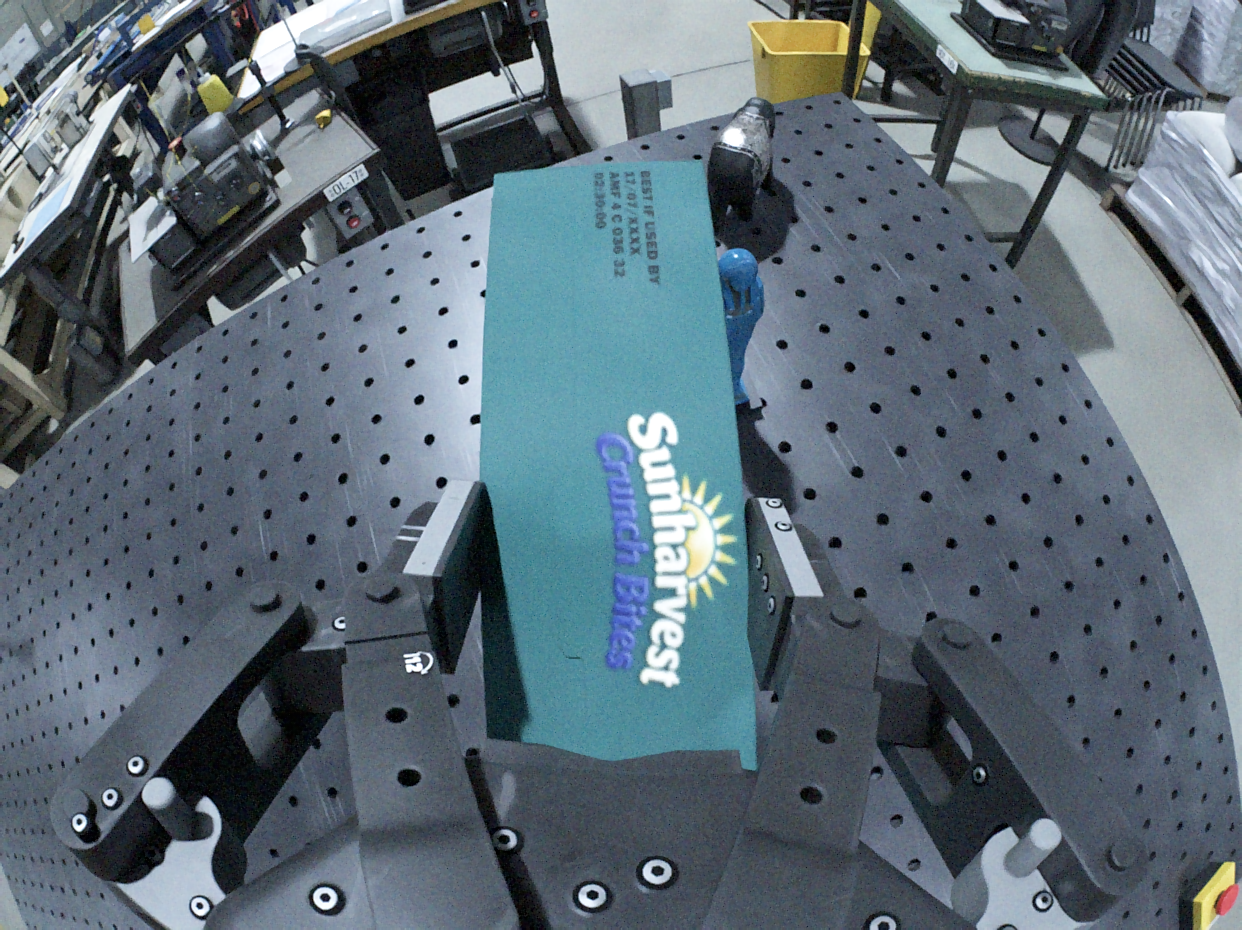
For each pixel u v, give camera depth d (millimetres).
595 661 119
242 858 55
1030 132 1854
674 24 2301
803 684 70
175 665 66
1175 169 1263
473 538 120
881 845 415
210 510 601
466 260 688
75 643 553
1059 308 1546
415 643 79
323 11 1356
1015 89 944
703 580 123
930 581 497
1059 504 505
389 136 1665
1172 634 431
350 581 553
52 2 3231
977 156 1825
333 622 87
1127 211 1695
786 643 99
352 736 57
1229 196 1024
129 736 53
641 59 2182
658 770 66
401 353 647
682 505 126
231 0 2003
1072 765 58
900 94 1990
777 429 567
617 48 2240
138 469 640
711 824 58
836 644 84
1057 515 502
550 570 124
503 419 132
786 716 65
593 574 123
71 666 541
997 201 1730
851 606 90
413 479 586
